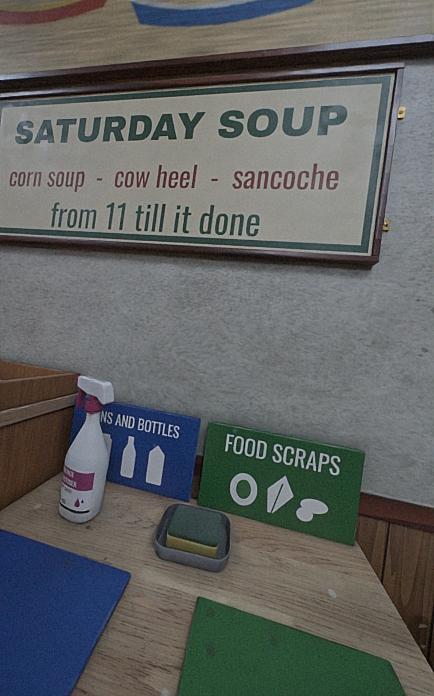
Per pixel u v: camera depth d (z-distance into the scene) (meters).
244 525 0.425
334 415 0.442
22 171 0.571
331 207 0.441
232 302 0.483
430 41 0.413
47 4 0.572
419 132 0.430
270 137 0.465
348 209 0.435
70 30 0.558
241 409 0.473
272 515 0.435
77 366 0.543
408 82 0.435
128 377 0.520
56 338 0.556
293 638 0.255
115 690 0.206
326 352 0.447
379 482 0.425
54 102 0.560
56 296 0.559
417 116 0.431
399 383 0.424
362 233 0.430
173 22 0.511
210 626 0.256
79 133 0.545
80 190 0.540
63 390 0.491
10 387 0.378
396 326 0.427
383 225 0.420
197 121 0.493
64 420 0.506
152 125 0.512
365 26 0.440
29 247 0.577
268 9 0.474
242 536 0.399
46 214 0.555
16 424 0.397
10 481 0.400
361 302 0.439
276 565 0.353
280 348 0.463
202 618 0.262
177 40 0.508
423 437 0.415
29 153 0.569
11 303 0.582
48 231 0.552
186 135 0.497
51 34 0.568
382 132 0.428
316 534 0.420
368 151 0.432
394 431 0.423
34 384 0.421
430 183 0.424
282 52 0.459
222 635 0.249
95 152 0.536
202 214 0.486
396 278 0.430
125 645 0.237
